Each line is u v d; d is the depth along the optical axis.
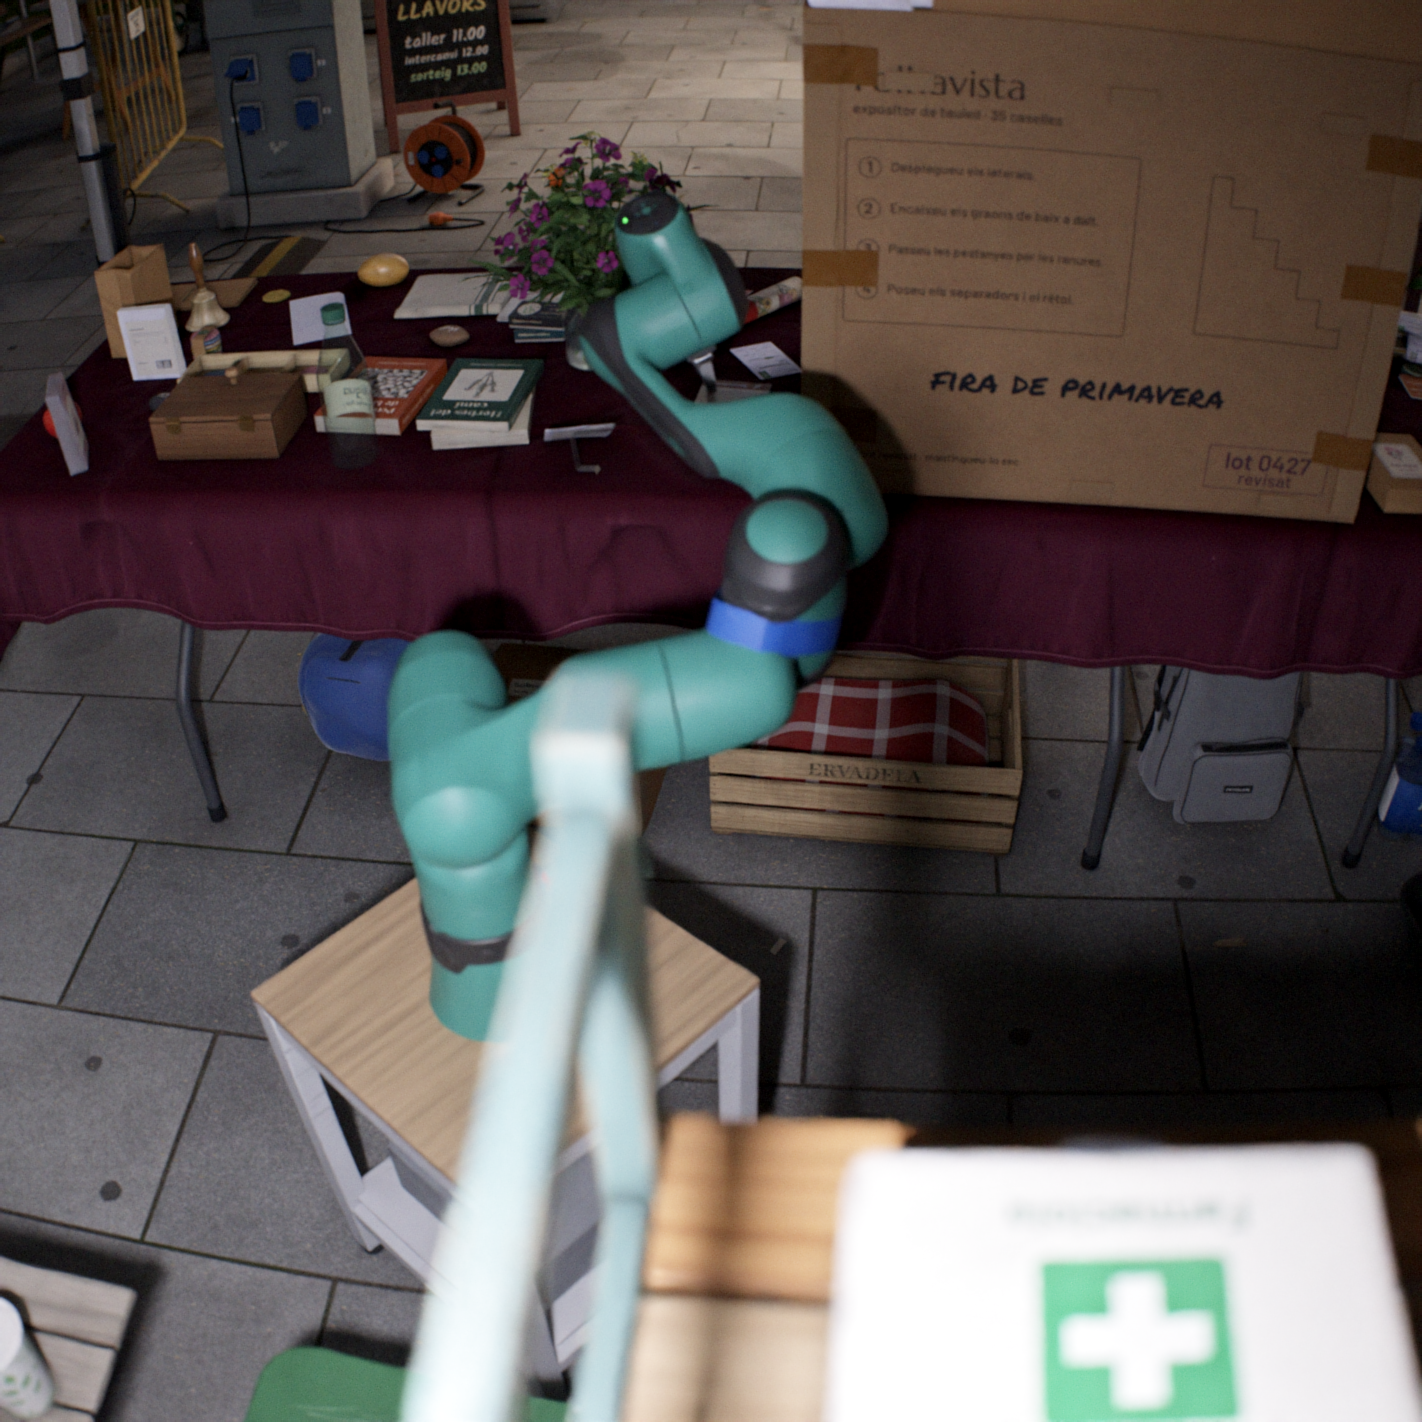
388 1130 1.341
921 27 1.452
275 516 1.918
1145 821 2.409
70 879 2.343
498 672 1.283
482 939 1.320
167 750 2.616
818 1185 0.525
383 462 1.949
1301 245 1.554
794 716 2.501
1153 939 2.196
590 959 0.378
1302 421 1.704
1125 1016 2.077
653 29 7.381
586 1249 1.575
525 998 0.352
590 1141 1.338
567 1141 0.350
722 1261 0.499
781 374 2.123
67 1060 2.028
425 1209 1.682
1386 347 1.616
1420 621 1.829
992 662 2.771
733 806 2.375
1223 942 2.179
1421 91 1.402
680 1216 0.515
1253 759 2.259
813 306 1.685
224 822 2.458
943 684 2.525
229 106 4.700
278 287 2.503
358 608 1.980
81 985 2.151
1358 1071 1.954
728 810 2.379
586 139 2.004
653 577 1.941
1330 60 1.403
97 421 2.111
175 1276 1.736
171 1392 1.593
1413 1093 1.910
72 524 1.959
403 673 1.254
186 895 2.316
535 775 1.176
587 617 1.976
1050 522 1.811
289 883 2.340
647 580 1.944
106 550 2.004
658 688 1.202
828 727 2.477
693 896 2.308
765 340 2.224
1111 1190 0.448
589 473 1.903
